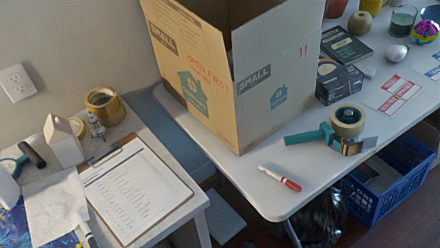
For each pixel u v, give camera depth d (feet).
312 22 3.783
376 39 5.349
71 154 4.146
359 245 6.149
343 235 6.261
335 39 5.320
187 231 4.775
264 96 3.972
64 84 4.459
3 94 4.143
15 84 4.131
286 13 3.461
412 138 6.336
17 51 3.984
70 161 4.199
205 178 7.001
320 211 5.637
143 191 3.963
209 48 3.509
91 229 3.772
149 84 5.149
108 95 4.584
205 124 4.588
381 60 5.089
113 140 4.431
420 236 6.182
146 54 4.864
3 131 4.367
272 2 4.322
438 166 6.916
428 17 5.459
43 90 4.359
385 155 7.038
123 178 4.081
